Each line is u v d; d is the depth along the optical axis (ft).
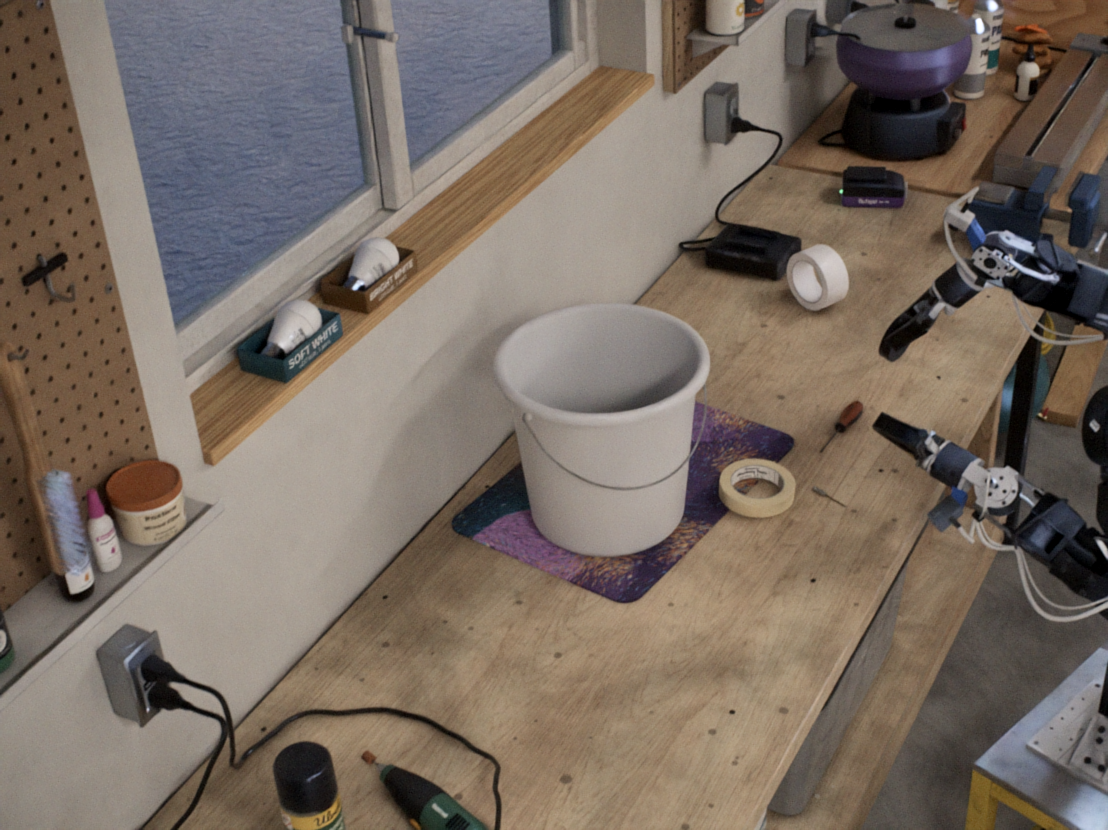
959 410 8.592
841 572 7.569
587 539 7.614
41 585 5.561
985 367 8.915
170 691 6.133
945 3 11.954
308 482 7.070
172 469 5.745
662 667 7.106
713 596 7.472
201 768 6.740
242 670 6.958
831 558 7.654
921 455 7.502
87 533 5.737
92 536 5.505
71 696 5.997
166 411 6.097
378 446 7.521
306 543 7.171
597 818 6.424
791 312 9.478
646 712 6.887
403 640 7.324
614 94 8.929
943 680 11.098
